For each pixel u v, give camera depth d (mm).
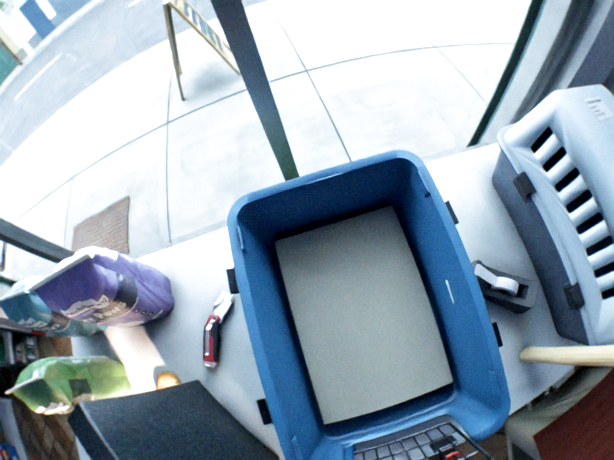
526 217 435
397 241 494
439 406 395
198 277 558
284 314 486
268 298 447
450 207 434
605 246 408
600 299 257
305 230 556
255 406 449
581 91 274
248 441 392
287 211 494
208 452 295
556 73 518
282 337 437
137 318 448
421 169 426
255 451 374
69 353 1235
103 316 385
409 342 428
